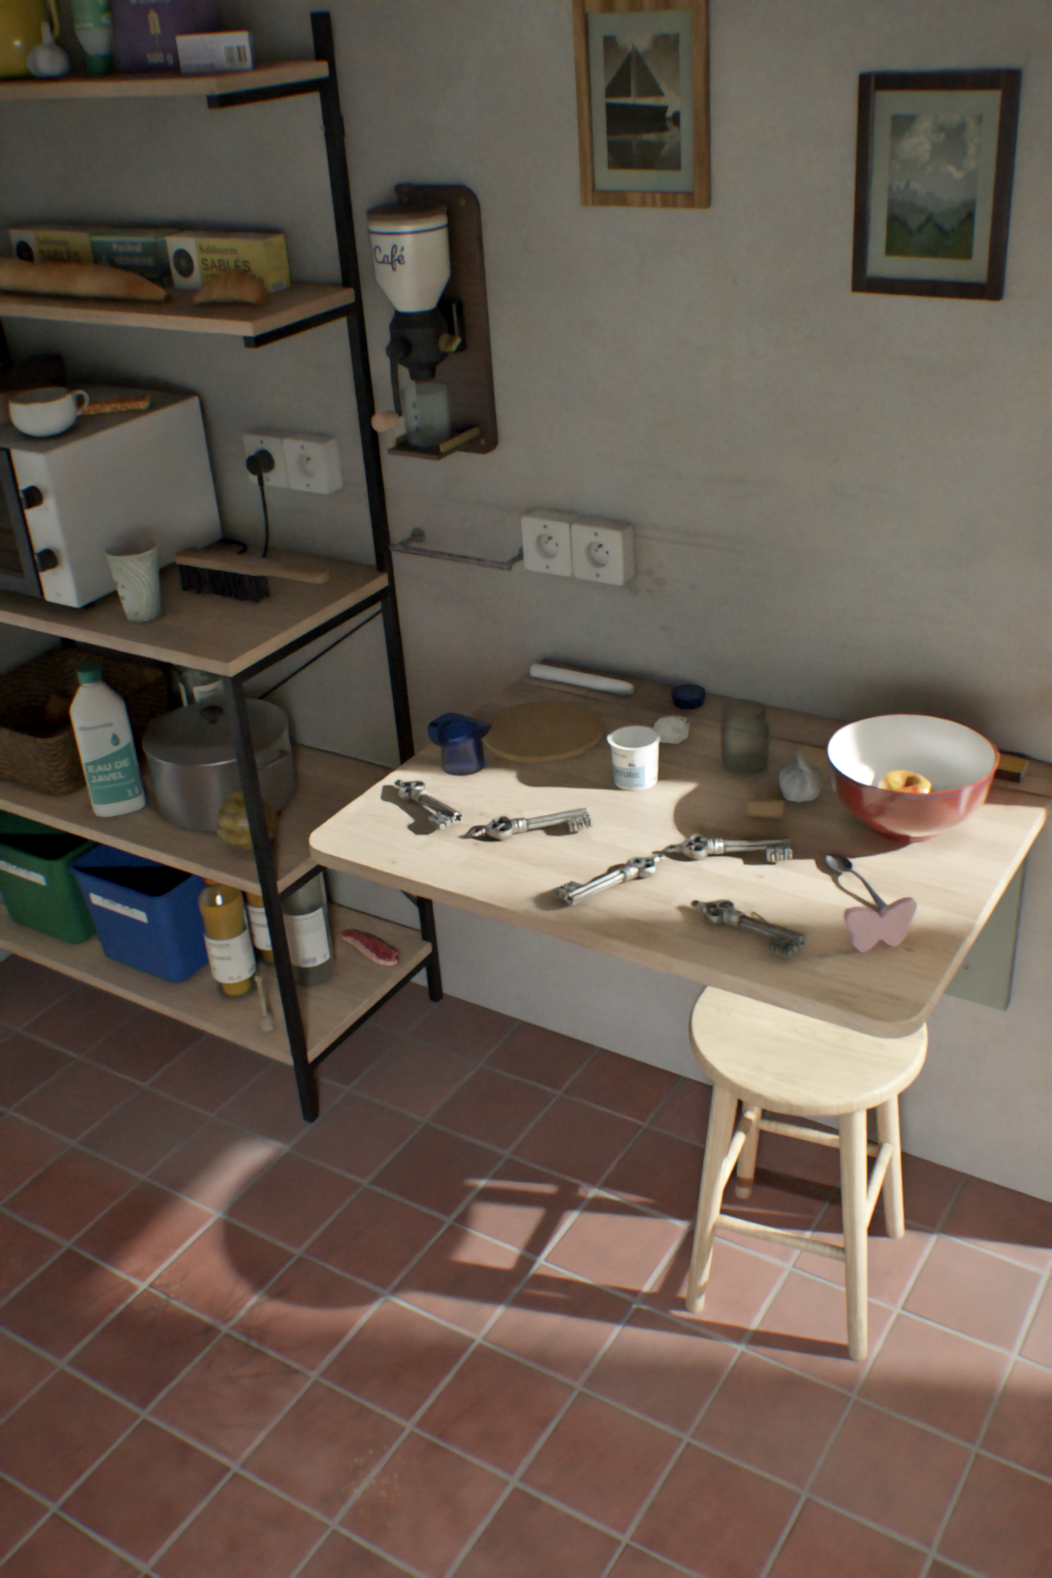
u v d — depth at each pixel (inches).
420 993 110.38
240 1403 79.61
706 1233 80.28
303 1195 92.94
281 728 96.33
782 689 82.21
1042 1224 87.04
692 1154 93.97
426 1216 90.76
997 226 64.51
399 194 76.50
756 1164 92.92
